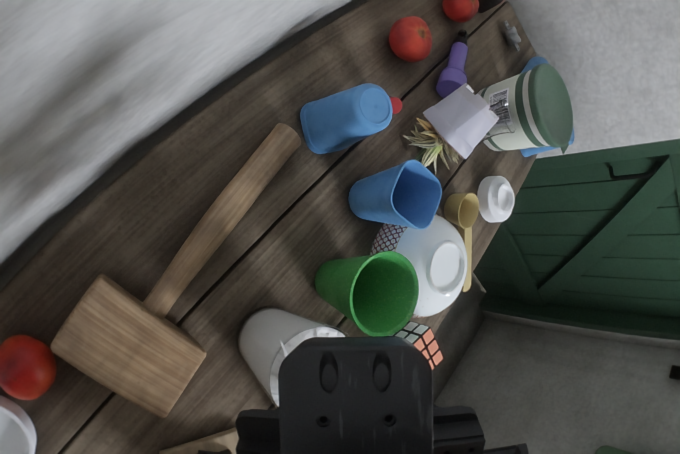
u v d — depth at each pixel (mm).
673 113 654
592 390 1201
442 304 454
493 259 1619
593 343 1362
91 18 78
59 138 134
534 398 1337
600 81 731
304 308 407
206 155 357
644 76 652
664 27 559
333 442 96
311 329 284
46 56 75
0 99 70
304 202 419
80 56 91
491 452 160
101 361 234
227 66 313
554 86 546
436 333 1663
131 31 105
